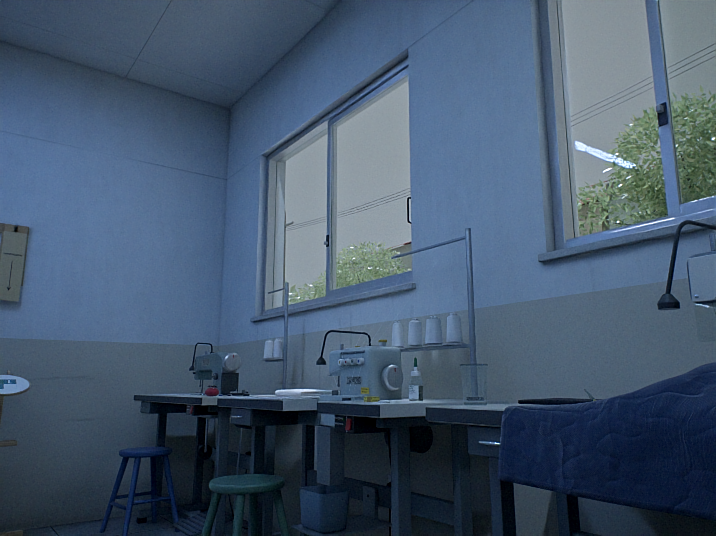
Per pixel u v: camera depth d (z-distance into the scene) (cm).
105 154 401.3
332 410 183.1
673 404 100.3
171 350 405.0
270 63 399.4
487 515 204.9
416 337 227.4
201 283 425.8
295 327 334.4
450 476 221.5
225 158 454.2
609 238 184.2
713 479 91.8
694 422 95.3
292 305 352.5
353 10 322.2
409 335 229.0
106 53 388.3
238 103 449.8
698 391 100.1
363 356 210.7
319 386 305.6
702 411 95.6
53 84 389.5
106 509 332.8
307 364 318.4
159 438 365.2
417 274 251.1
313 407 217.7
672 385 103.6
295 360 329.8
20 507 340.1
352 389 213.9
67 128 389.8
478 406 143.0
